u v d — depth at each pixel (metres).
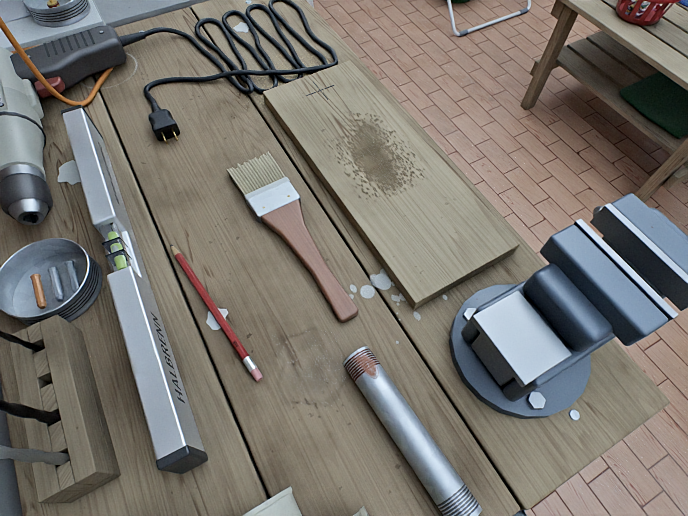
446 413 0.368
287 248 0.449
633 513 1.078
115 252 0.390
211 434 0.357
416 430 0.338
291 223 0.450
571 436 0.360
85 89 0.568
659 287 0.316
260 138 0.527
